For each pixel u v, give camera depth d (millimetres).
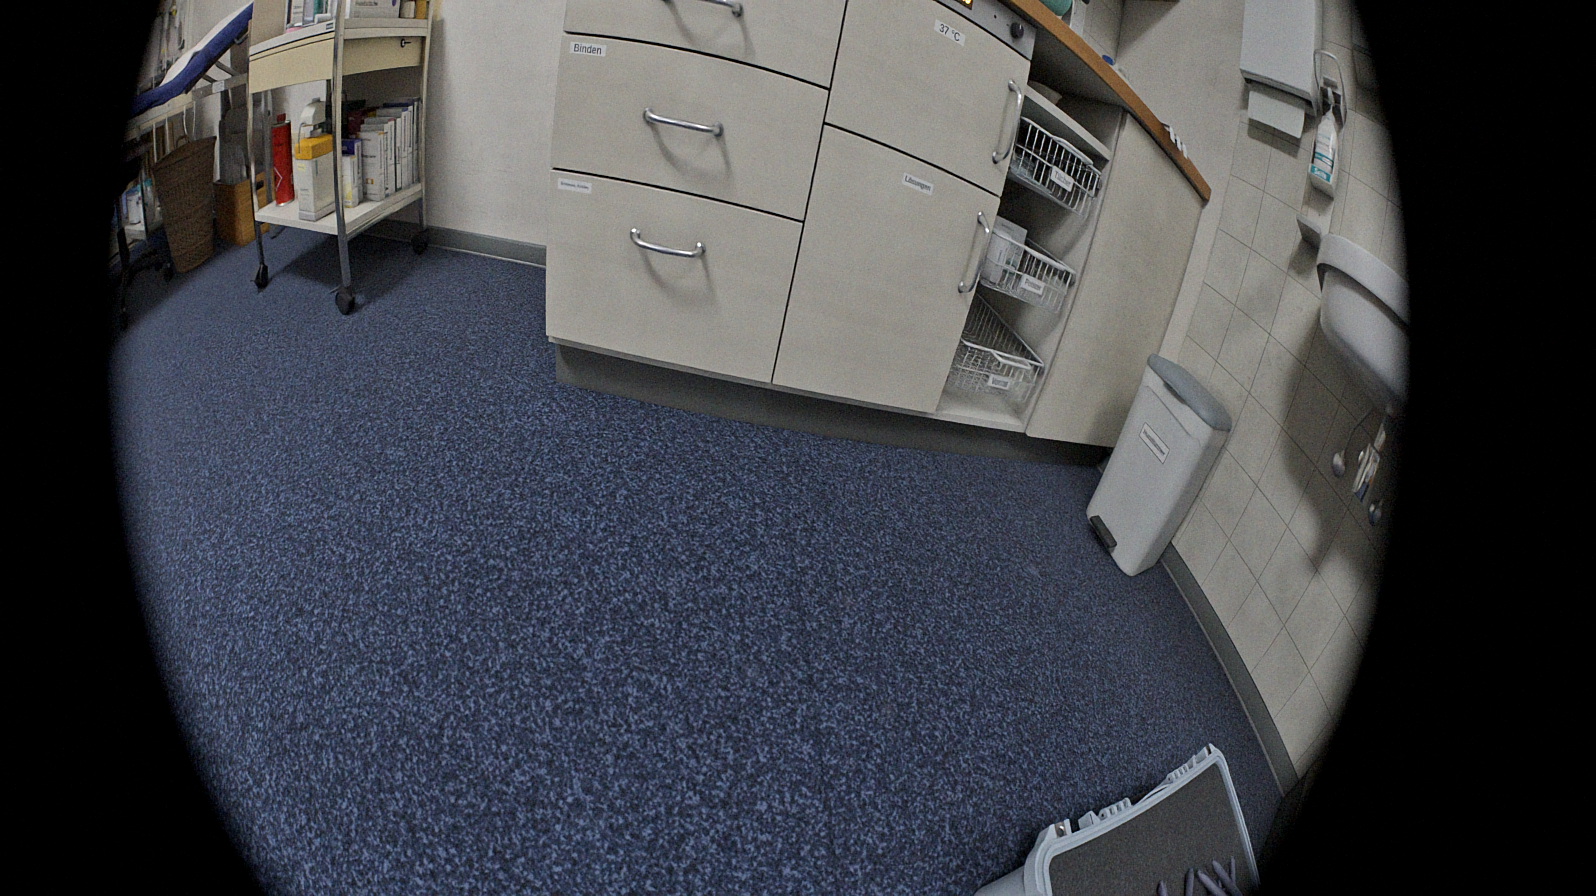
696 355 861
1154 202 790
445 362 840
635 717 447
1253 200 586
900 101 703
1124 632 640
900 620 653
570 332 821
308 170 664
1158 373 761
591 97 663
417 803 247
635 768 396
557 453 759
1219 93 675
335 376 655
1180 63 826
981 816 384
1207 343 776
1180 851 158
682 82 671
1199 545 703
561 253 761
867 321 860
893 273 826
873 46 665
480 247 1284
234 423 401
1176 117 881
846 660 580
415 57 930
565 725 408
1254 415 575
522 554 573
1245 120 581
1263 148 525
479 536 564
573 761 377
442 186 1196
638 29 629
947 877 321
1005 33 653
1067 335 918
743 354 867
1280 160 465
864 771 444
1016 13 644
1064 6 694
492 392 823
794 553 730
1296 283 439
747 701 504
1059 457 1154
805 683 541
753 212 764
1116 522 845
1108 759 415
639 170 720
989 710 522
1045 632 649
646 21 626
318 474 475
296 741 187
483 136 1159
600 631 526
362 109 902
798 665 562
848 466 954
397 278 1037
